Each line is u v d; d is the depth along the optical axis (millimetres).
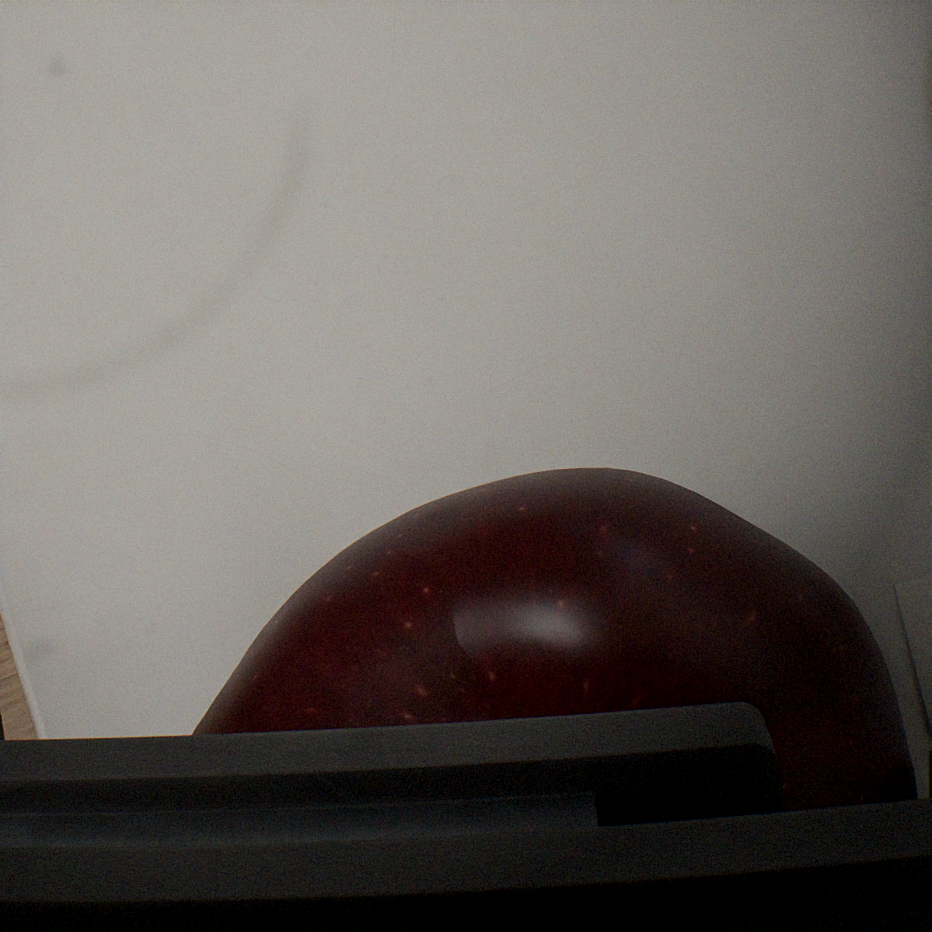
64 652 251
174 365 268
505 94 278
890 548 233
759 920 92
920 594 228
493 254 266
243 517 255
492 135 275
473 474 251
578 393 253
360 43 288
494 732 116
